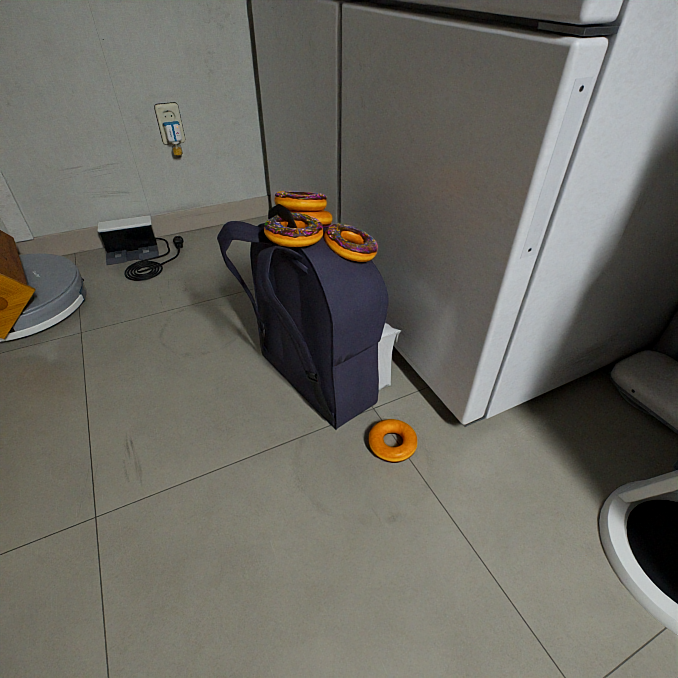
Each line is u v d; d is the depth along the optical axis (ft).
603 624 2.311
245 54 4.761
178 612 2.326
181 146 5.006
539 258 2.340
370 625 2.293
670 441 3.208
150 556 2.542
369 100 2.964
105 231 4.920
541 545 2.621
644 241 2.710
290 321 2.633
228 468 2.988
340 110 3.423
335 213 3.992
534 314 2.626
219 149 5.211
